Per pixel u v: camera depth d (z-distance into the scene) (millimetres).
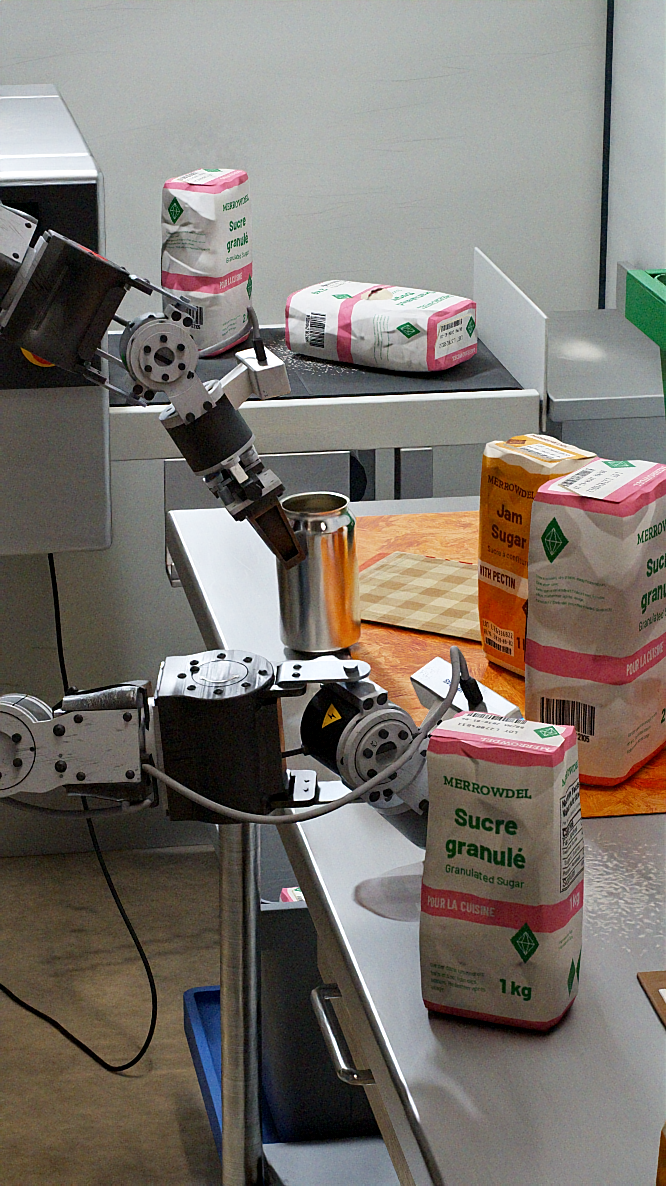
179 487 3591
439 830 1814
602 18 4093
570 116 4128
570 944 1829
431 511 2840
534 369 3675
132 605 4242
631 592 2148
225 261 3756
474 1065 1796
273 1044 3156
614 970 1917
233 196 3755
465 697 1916
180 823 4354
